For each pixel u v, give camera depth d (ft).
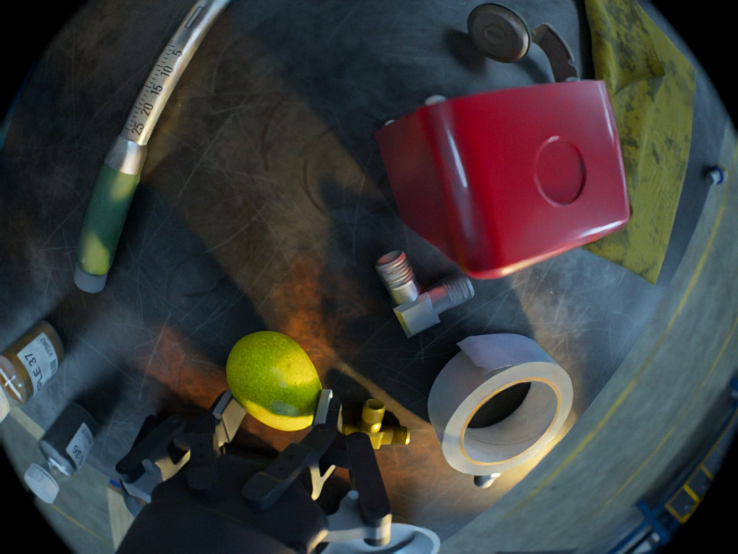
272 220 0.714
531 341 0.850
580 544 7.781
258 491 0.406
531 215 0.353
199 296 0.745
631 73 0.657
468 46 0.634
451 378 0.816
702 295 4.867
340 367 0.840
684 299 4.773
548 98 0.312
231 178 0.676
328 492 0.987
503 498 5.653
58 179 0.601
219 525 0.290
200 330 0.771
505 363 0.724
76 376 0.770
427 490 1.036
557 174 0.345
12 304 0.669
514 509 5.888
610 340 0.936
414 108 0.672
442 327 0.837
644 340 4.870
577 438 5.383
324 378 0.845
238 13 0.556
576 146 0.333
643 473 6.788
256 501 0.391
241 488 0.437
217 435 0.592
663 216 0.820
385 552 1.094
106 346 0.754
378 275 0.736
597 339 0.924
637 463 6.420
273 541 0.311
